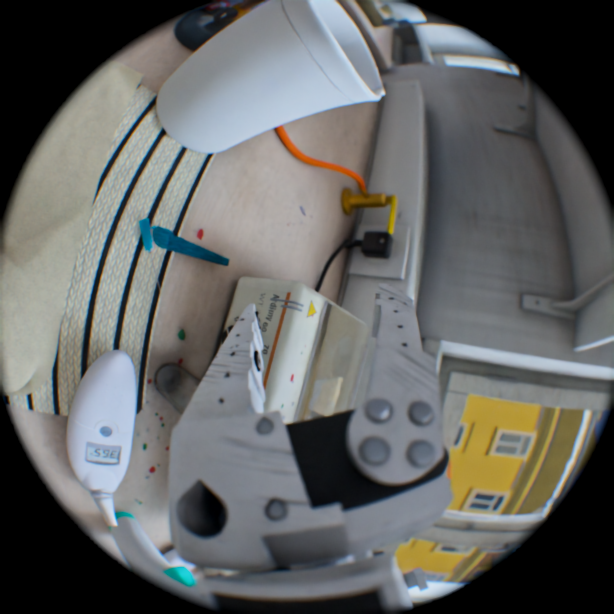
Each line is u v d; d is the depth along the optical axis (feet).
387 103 1.406
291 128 0.745
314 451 0.165
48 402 0.244
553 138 0.676
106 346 0.378
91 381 0.288
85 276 0.325
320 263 1.043
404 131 1.263
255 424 0.173
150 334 0.469
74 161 0.235
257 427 0.172
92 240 0.325
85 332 0.335
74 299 0.309
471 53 2.376
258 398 0.268
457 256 1.299
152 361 0.489
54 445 0.237
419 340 0.259
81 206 0.280
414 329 0.276
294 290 0.546
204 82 0.267
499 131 1.223
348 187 1.167
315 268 1.016
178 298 0.535
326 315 0.640
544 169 0.990
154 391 0.494
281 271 0.841
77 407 0.266
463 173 1.367
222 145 0.460
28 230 0.168
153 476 0.470
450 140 1.465
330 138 0.964
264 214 0.729
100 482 0.273
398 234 1.100
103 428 0.302
